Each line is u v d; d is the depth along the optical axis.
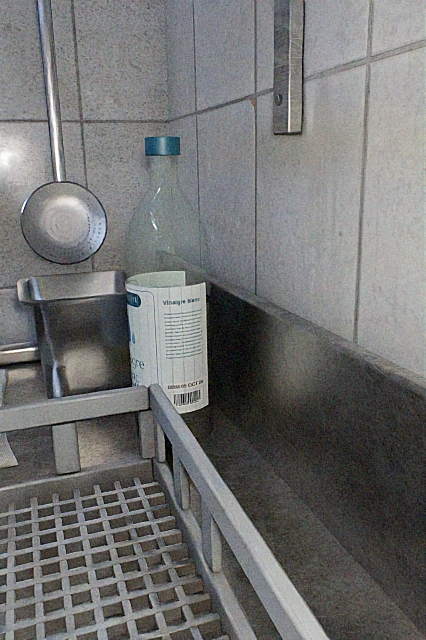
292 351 0.481
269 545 0.437
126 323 0.665
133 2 0.832
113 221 0.901
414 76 0.360
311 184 0.497
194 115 0.773
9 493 0.478
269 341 0.524
